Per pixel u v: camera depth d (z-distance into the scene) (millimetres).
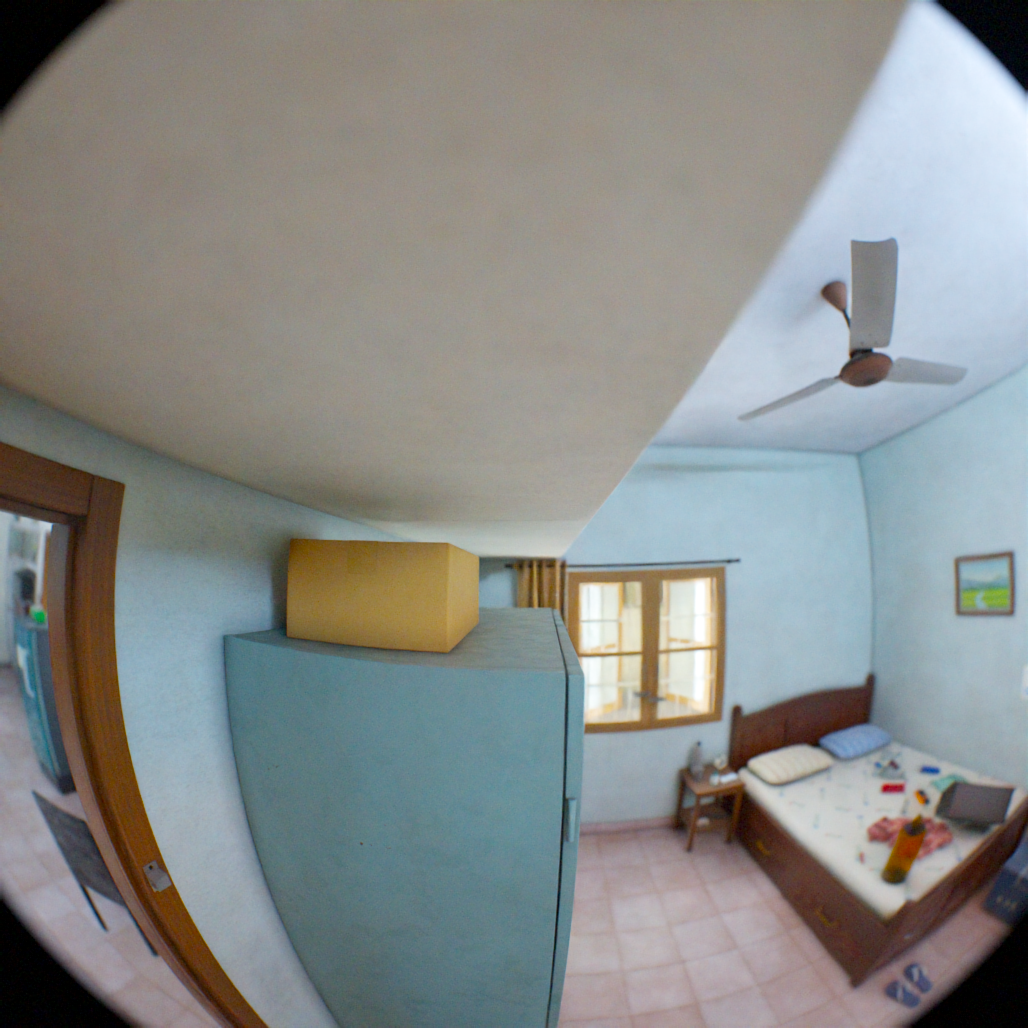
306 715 411
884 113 264
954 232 450
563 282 151
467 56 53
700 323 172
